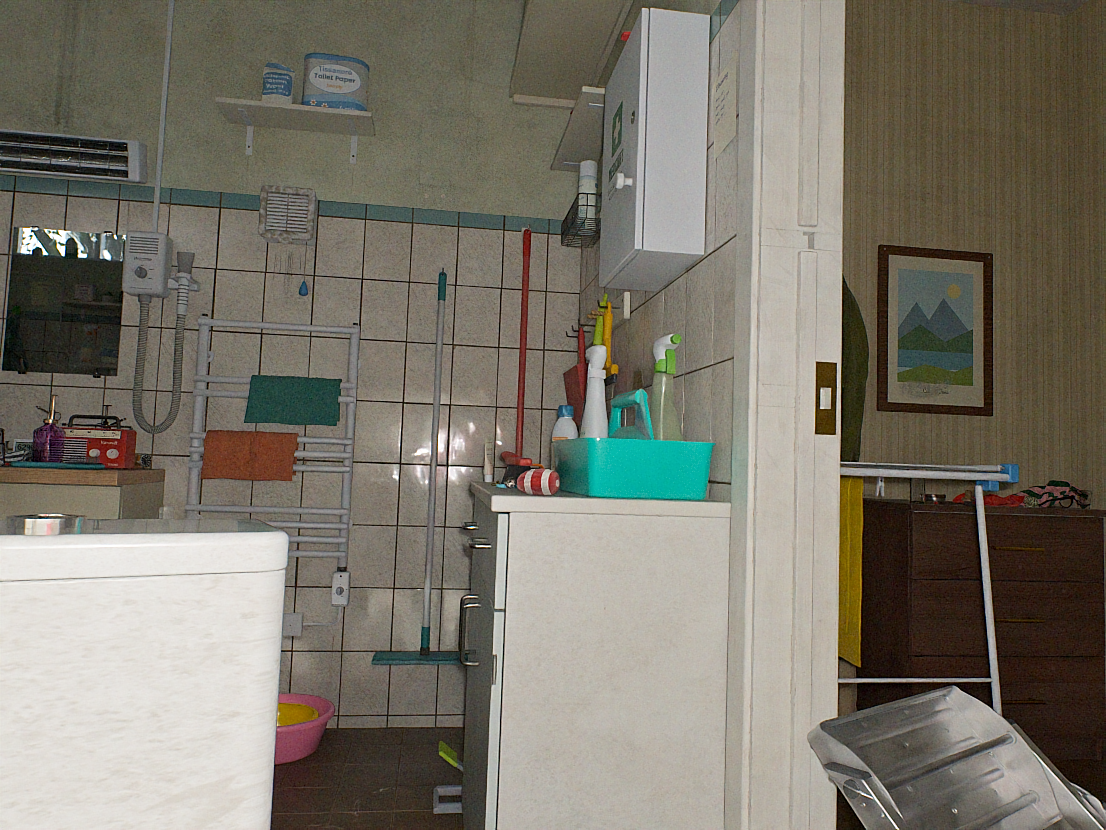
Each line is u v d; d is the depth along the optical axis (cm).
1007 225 299.2
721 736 122.3
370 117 250.8
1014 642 246.1
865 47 295.4
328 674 253.0
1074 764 245.3
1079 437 293.1
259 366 256.3
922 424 288.8
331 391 248.7
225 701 62.2
